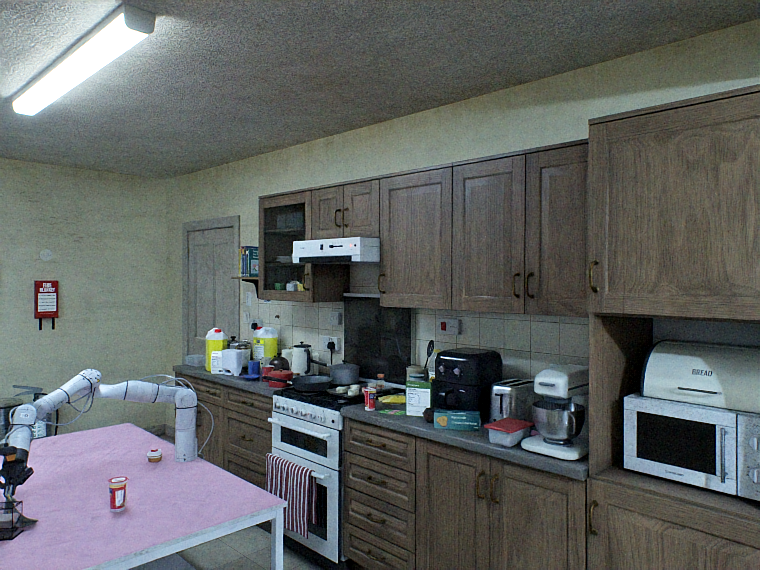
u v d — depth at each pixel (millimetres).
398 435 2654
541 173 2426
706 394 1901
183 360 5407
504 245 2550
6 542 1875
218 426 3845
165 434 5693
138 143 4173
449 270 2767
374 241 3086
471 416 2491
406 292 2979
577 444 2187
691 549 1778
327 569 3091
